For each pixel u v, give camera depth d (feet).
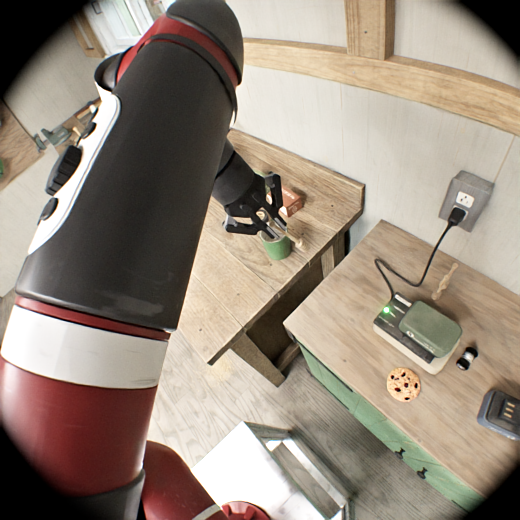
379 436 3.587
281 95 2.704
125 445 0.404
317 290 2.596
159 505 1.237
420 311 1.904
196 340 2.511
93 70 6.855
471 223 1.929
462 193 1.822
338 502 3.437
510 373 1.852
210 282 2.834
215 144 0.615
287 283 2.653
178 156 0.512
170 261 0.486
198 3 0.655
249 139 3.631
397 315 2.106
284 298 3.702
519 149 1.448
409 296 2.371
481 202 1.754
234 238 3.095
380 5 1.355
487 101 1.319
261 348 4.044
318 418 4.495
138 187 0.455
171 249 0.489
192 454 4.562
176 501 1.271
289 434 4.245
